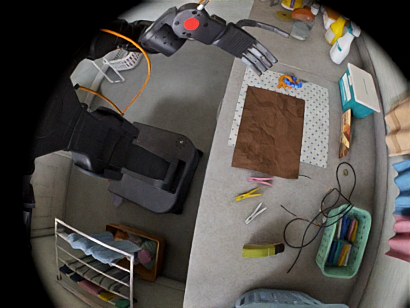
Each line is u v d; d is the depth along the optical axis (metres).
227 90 0.579
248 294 0.503
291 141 0.569
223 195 0.563
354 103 0.485
